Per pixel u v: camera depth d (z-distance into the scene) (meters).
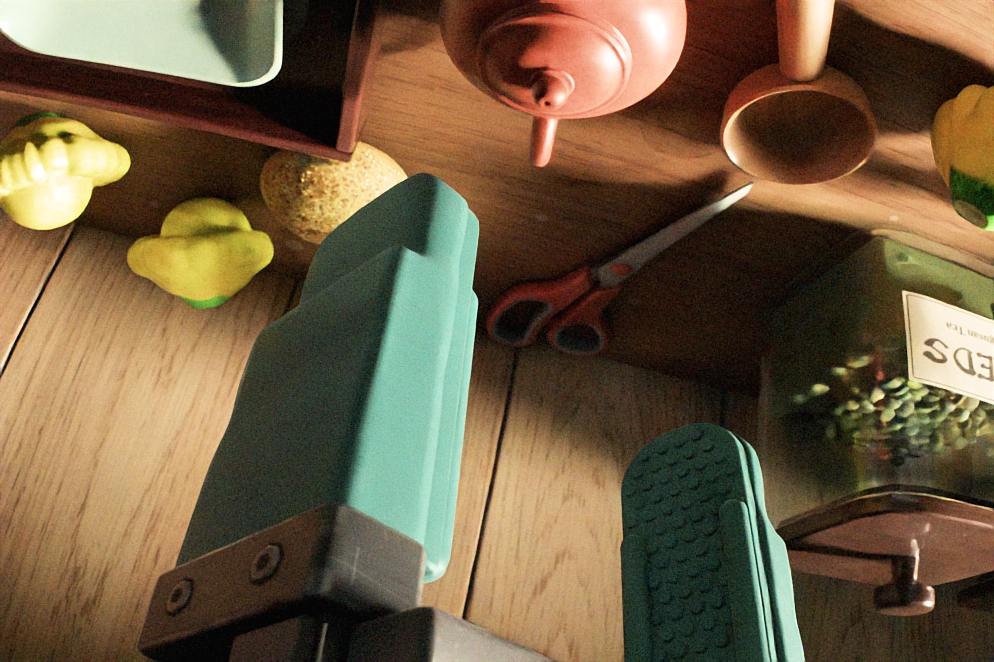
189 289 0.432
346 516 0.077
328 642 0.071
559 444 0.525
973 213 0.294
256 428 0.101
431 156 0.401
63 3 0.318
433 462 0.092
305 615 0.071
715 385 0.574
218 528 0.091
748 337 0.509
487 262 0.479
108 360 0.471
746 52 0.313
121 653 0.401
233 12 0.317
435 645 0.065
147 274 0.431
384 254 0.109
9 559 0.406
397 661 0.065
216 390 0.481
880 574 0.400
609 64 0.253
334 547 0.074
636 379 0.562
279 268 0.519
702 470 0.170
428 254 0.113
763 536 0.154
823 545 0.366
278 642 0.070
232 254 0.422
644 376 0.565
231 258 0.423
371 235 0.125
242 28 0.323
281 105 0.372
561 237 0.446
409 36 0.333
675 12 0.254
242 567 0.080
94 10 0.322
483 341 0.544
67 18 0.324
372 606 0.073
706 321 0.500
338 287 0.112
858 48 0.299
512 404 0.529
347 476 0.081
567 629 0.472
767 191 0.386
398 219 0.122
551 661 0.075
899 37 0.290
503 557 0.482
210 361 0.488
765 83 0.299
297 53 0.340
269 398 0.106
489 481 0.502
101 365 0.468
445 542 0.088
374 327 0.098
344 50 0.335
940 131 0.299
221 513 0.093
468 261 0.121
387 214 0.127
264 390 0.108
